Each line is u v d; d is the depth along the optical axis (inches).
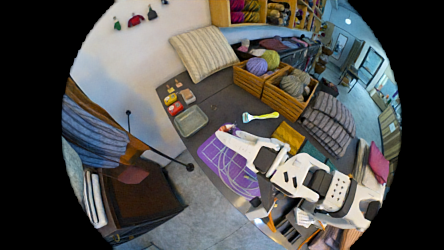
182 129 15.99
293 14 21.90
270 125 15.94
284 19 23.23
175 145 46.77
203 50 20.32
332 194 2.80
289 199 10.06
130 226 8.10
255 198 5.20
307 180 10.99
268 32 36.66
